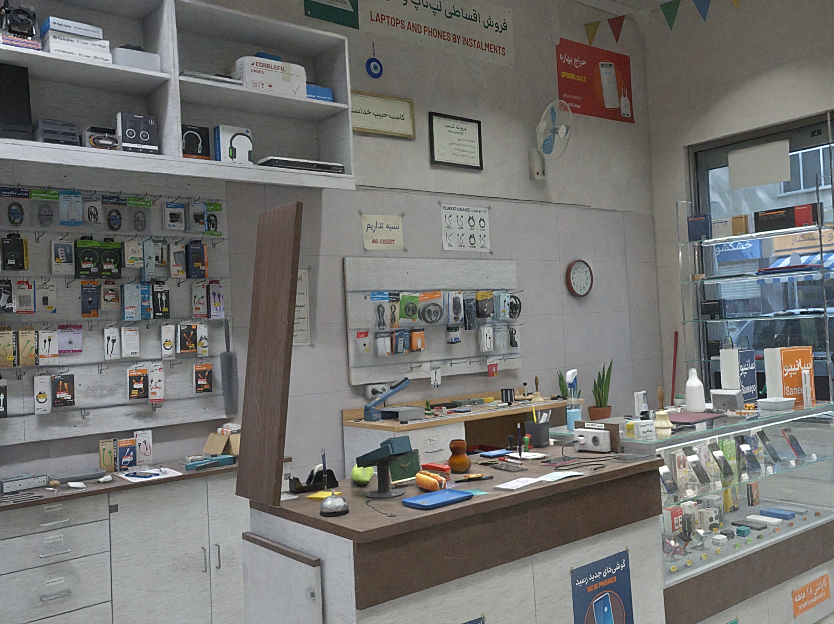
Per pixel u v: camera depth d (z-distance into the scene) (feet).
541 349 18.061
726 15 19.356
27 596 9.893
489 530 7.376
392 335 15.144
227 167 12.225
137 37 12.524
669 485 10.270
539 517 7.807
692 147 20.388
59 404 11.346
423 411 14.214
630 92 20.731
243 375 13.370
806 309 17.673
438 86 16.522
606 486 8.481
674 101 20.515
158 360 12.429
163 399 12.292
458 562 7.116
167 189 12.616
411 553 6.789
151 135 11.793
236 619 11.584
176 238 12.661
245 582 7.865
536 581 7.823
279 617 7.321
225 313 13.119
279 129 14.028
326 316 14.469
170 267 12.489
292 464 13.866
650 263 20.886
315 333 14.302
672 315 20.698
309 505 7.475
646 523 8.988
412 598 6.852
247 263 13.528
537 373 17.934
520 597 7.672
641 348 20.438
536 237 18.158
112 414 11.898
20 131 10.756
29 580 9.915
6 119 10.644
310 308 14.265
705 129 19.842
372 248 15.195
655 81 20.950
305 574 6.924
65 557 10.183
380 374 15.040
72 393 11.455
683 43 20.283
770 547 10.768
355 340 14.721
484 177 17.227
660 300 20.973
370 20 15.481
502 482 8.080
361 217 15.085
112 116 12.207
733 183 19.617
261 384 7.843
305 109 13.677
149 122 11.786
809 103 17.845
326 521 6.811
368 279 14.983
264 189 13.814
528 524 7.705
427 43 16.385
